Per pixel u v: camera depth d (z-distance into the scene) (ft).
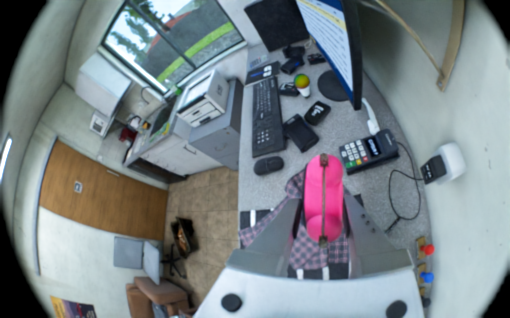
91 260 2.431
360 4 0.879
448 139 0.535
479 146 0.243
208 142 4.077
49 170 1.621
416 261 0.707
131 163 5.165
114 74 2.993
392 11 0.251
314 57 2.121
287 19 2.214
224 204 5.517
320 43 1.432
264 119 2.070
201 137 3.844
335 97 1.737
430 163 0.574
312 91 1.975
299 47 2.337
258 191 1.733
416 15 0.351
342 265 1.038
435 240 0.653
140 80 3.951
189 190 6.717
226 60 3.872
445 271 0.380
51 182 1.656
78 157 3.097
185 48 26.161
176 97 4.479
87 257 2.317
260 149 1.900
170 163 5.467
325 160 0.281
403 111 1.109
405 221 0.929
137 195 5.659
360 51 0.692
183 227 5.288
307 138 1.560
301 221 1.272
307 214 0.320
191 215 6.051
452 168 0.441
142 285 3.319
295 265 1.164
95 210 3.451
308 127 1.634
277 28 2.402
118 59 2.947
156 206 6.503
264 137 1.922
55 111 1.872
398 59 0.849
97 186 3.814
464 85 0.263
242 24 2.924
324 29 1.004
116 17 1.671
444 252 0.481
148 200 6.164
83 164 3.309
